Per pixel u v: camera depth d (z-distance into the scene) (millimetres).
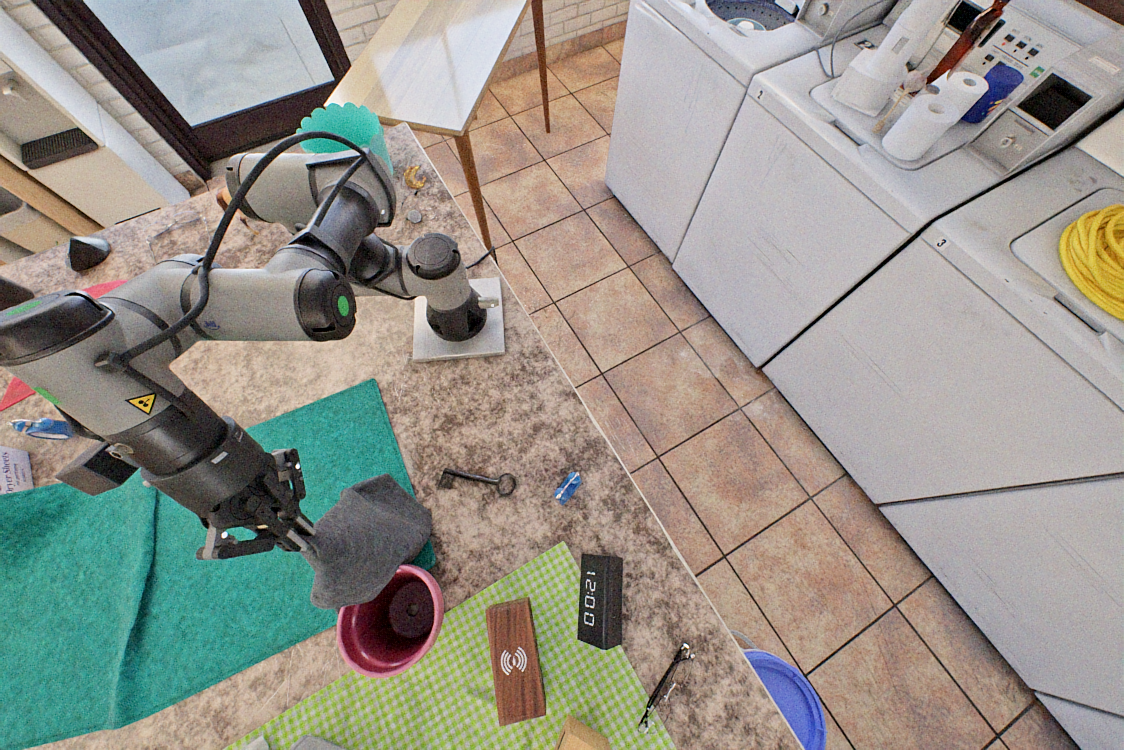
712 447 1687
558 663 639
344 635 554
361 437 776
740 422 1729
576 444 775
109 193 1793
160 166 2036
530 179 2271
